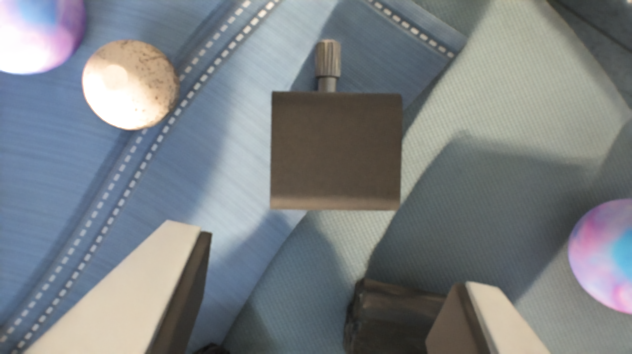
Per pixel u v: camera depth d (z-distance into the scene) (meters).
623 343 0.163
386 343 0.135
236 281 0.155
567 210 0.160
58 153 0.152
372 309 0.136
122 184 0.153
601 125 0.160
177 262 0.063
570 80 0.159
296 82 0.153
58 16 0.125
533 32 0.158
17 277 0.154
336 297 0.159
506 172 0.159
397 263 0.159
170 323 0.055
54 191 0.153
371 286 0.144
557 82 0.159
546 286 0.161
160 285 0.058
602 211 0.142
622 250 0.131
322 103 0.115
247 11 0.151
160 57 0.128
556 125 0.159
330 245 0.158
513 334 0.065
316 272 0.159
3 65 0.127
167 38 0.151
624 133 0.160
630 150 0.160
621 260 0.131
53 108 0.152
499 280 0.161
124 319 0.052
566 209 0.160
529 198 0.160
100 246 0.154
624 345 0.163
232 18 0.151
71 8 0.129
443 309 0.076
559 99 0.159
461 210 0.159
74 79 0.152
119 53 0.121
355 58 0.153
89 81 0.121
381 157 0.116
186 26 0.151
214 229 0.154
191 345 0.155
